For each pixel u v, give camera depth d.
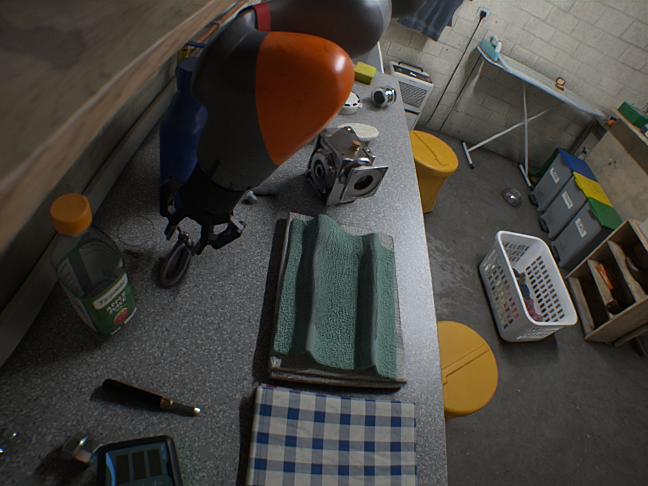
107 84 0.128
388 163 0.908
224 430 0.430
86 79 0.126
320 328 0.536
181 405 0.426
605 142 2.434
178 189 0.495
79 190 0.522
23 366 0.392
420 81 2.464
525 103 2.488
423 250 0.748
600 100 2.621
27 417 0.362
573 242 2.278
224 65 0.332
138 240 0.571
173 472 0.336
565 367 1.811
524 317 1.630
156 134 0.744
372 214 0.772
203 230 0.521
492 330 1.841
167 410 0.423
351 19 0.417
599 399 1.726
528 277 2.125
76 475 0.343
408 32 2.418
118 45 0.150
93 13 0.166
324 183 0.723
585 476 1.411
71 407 0.382
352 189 0.681
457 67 2.595
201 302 0.540
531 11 2.175
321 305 0.562
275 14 0.389
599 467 1.459
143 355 0.458
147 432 0.395
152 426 0.402
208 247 0.606
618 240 1.989
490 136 3.044
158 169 0.682
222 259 0.600
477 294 1.975
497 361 1.720
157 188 0.652
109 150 0.598
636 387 1.865
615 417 1.675
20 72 0.118
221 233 0.554
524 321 1.657
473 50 2.470
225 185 0.430
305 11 0.401
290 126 0.362
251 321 0.546
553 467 1.399
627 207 2.151
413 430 0.487
